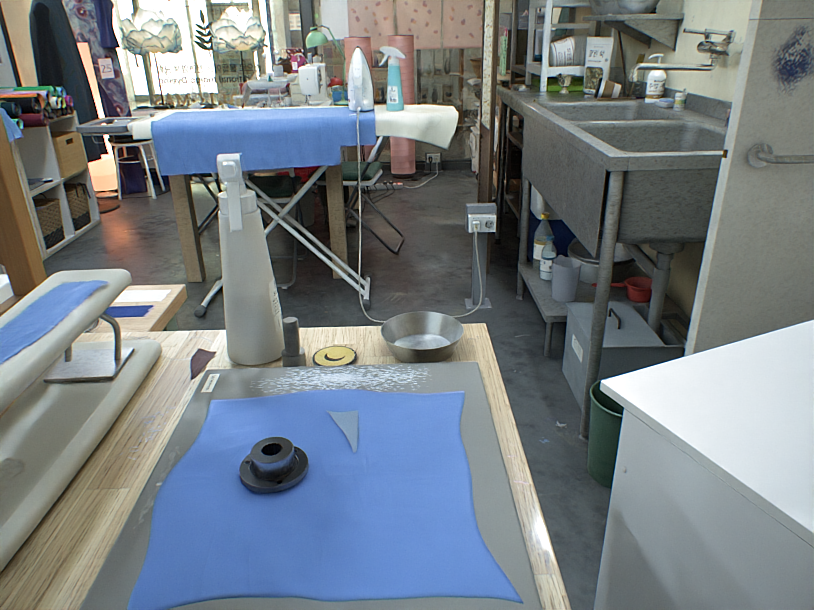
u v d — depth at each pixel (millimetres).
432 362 783
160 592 460
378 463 591
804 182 1369
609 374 2040
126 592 462
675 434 805
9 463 584
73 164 4014
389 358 801
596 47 2846
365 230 4107
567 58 3065
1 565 490
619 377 934
